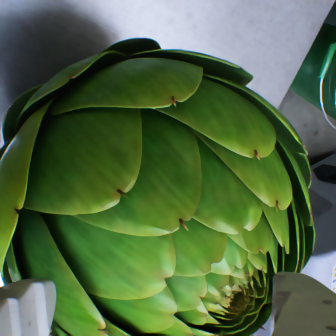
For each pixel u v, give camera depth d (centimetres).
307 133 148.2
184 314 12.2
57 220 12.3
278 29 26.6
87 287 12.0
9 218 11.7
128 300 11.7
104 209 10.7
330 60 106.3
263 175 12.2
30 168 12.6
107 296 11.7
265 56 27.0
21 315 7.9
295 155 16.7
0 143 21.3
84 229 11.6
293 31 27.2
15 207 11.5
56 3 19.9
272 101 28.8
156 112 12.4
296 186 15.6
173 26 23.2
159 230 10.9
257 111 13.3
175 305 11.4
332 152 159.0
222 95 12.8
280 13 26.2
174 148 11.5
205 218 11.4
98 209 10.8
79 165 11.2
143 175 11.2
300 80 120.4
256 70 27.1
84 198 10.9
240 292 12.8
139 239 11.2
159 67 12.7
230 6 24.3
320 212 139.7
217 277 11.8
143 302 11.6
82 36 21.1
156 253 11.1
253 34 25.9
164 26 22.9
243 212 11.7
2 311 7.5
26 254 12.8
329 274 121.4
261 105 15.5
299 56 28.3
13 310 7.8
